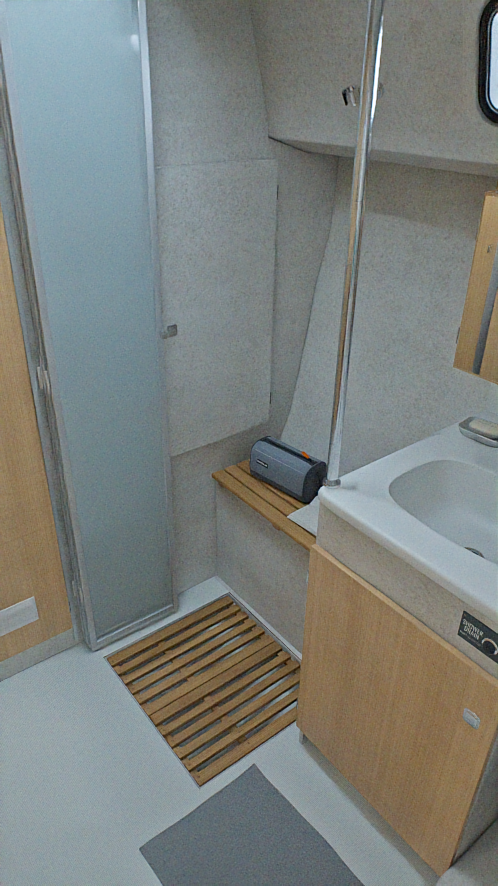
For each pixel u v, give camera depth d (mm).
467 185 1634
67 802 1626
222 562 2309
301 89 1573
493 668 1113
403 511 1283
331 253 2030
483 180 1598
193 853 1519
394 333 1880
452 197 1675
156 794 1648
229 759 1738
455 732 1214
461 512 1478
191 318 1811
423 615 1217
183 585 2287
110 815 1599
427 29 1242
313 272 2052
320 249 2030
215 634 2132
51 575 1879
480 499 1452
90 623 1978
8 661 1935
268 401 2142
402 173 1774
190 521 2174
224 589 2312
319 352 2120
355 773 1555
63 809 1610
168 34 1464
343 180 1940
